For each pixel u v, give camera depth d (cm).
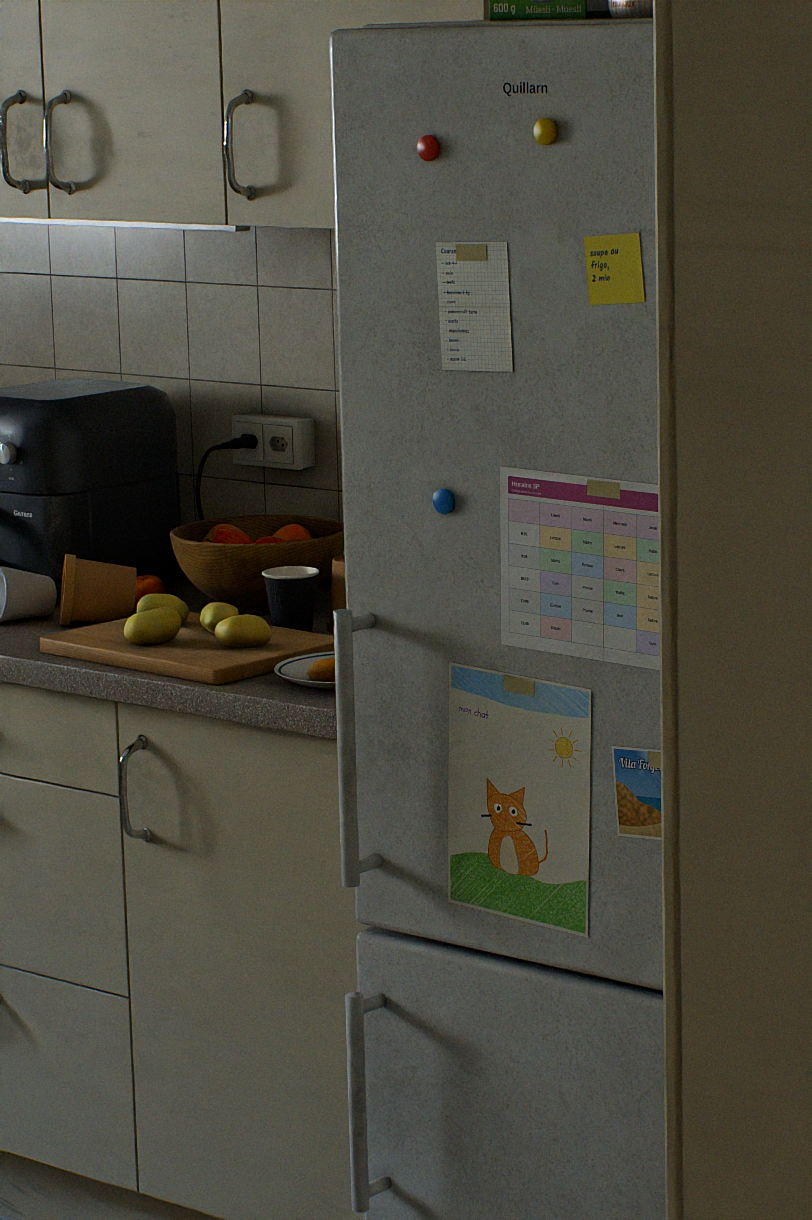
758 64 119.4
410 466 369.7
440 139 358.6
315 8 410.9
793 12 118.0
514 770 366.9
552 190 349.4
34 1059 444.2
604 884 361.1
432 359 364.8
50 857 434.9
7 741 436.7
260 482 477.3
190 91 427.9
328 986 403.9
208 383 480.9
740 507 123.3
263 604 450.3
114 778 423.7
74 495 457.9
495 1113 377.9
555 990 368.5
